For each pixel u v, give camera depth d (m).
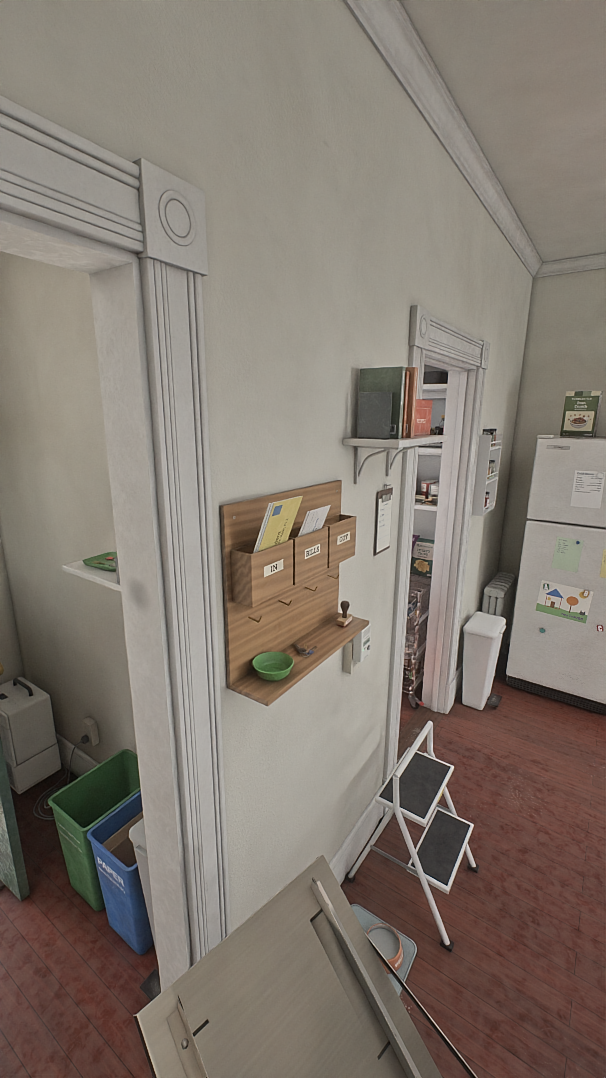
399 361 1.606
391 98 1.303
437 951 1.617
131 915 1.541
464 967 1.571
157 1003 0.735
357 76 1.154
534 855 1.973
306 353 1.150
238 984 0.790
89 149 0.633
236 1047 0.739
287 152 0.986
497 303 2.542
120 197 0.684
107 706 2.074
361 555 1.585
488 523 3.189
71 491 1.872
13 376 1.944
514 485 3.537
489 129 1.663
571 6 1.161
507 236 2.474
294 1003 0.803
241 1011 0.769
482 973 1.555
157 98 0.725
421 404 1.509
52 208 0.607
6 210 0.579
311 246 1.102
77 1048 1.364
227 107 0.839
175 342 0.803
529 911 1.750
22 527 2.184
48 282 1.668
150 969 1.559
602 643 2.761
